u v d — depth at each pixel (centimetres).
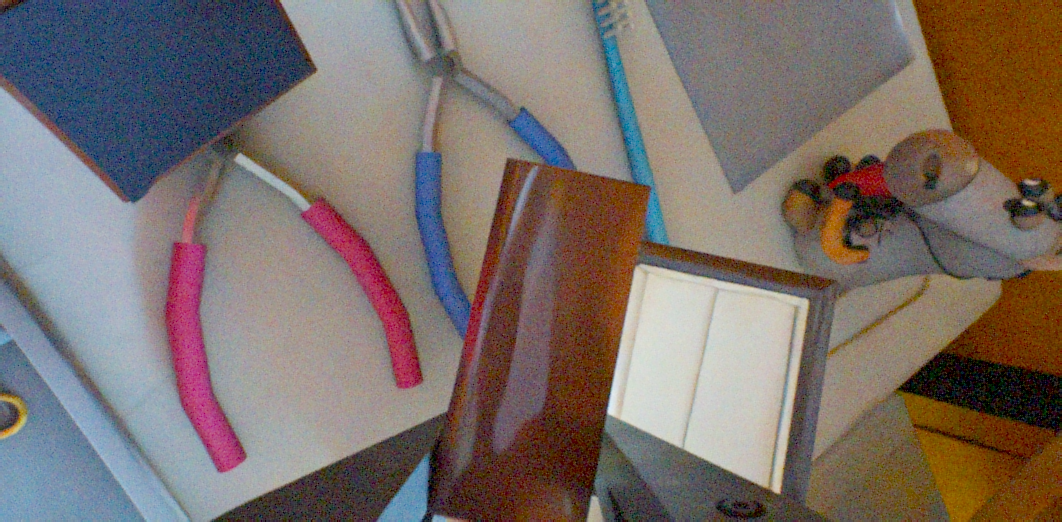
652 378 16.4
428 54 22.9
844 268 29.3
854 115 31.9
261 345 21.8
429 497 11.3
